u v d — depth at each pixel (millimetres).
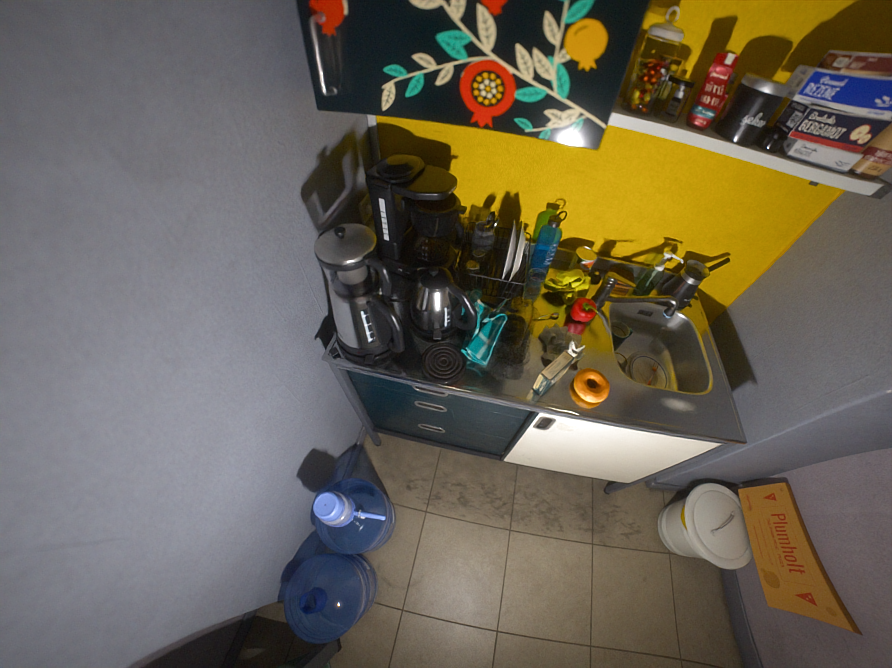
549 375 779
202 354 518
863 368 671
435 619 1114
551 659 1044
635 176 932
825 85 532
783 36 591
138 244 370
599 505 1442
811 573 890
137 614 434
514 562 1271
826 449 896
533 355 919
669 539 1284
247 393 659
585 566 1269
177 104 374
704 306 1267
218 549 607
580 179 980
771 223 926
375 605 1126
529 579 1230
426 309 846
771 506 1067
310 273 834
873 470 835
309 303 859
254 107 511
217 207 491
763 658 1003
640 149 867
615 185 969
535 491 1472
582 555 1298
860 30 565
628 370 1068
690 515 1156
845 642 830
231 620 926
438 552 1277
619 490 1492
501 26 451
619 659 1048
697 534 1109
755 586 1089
